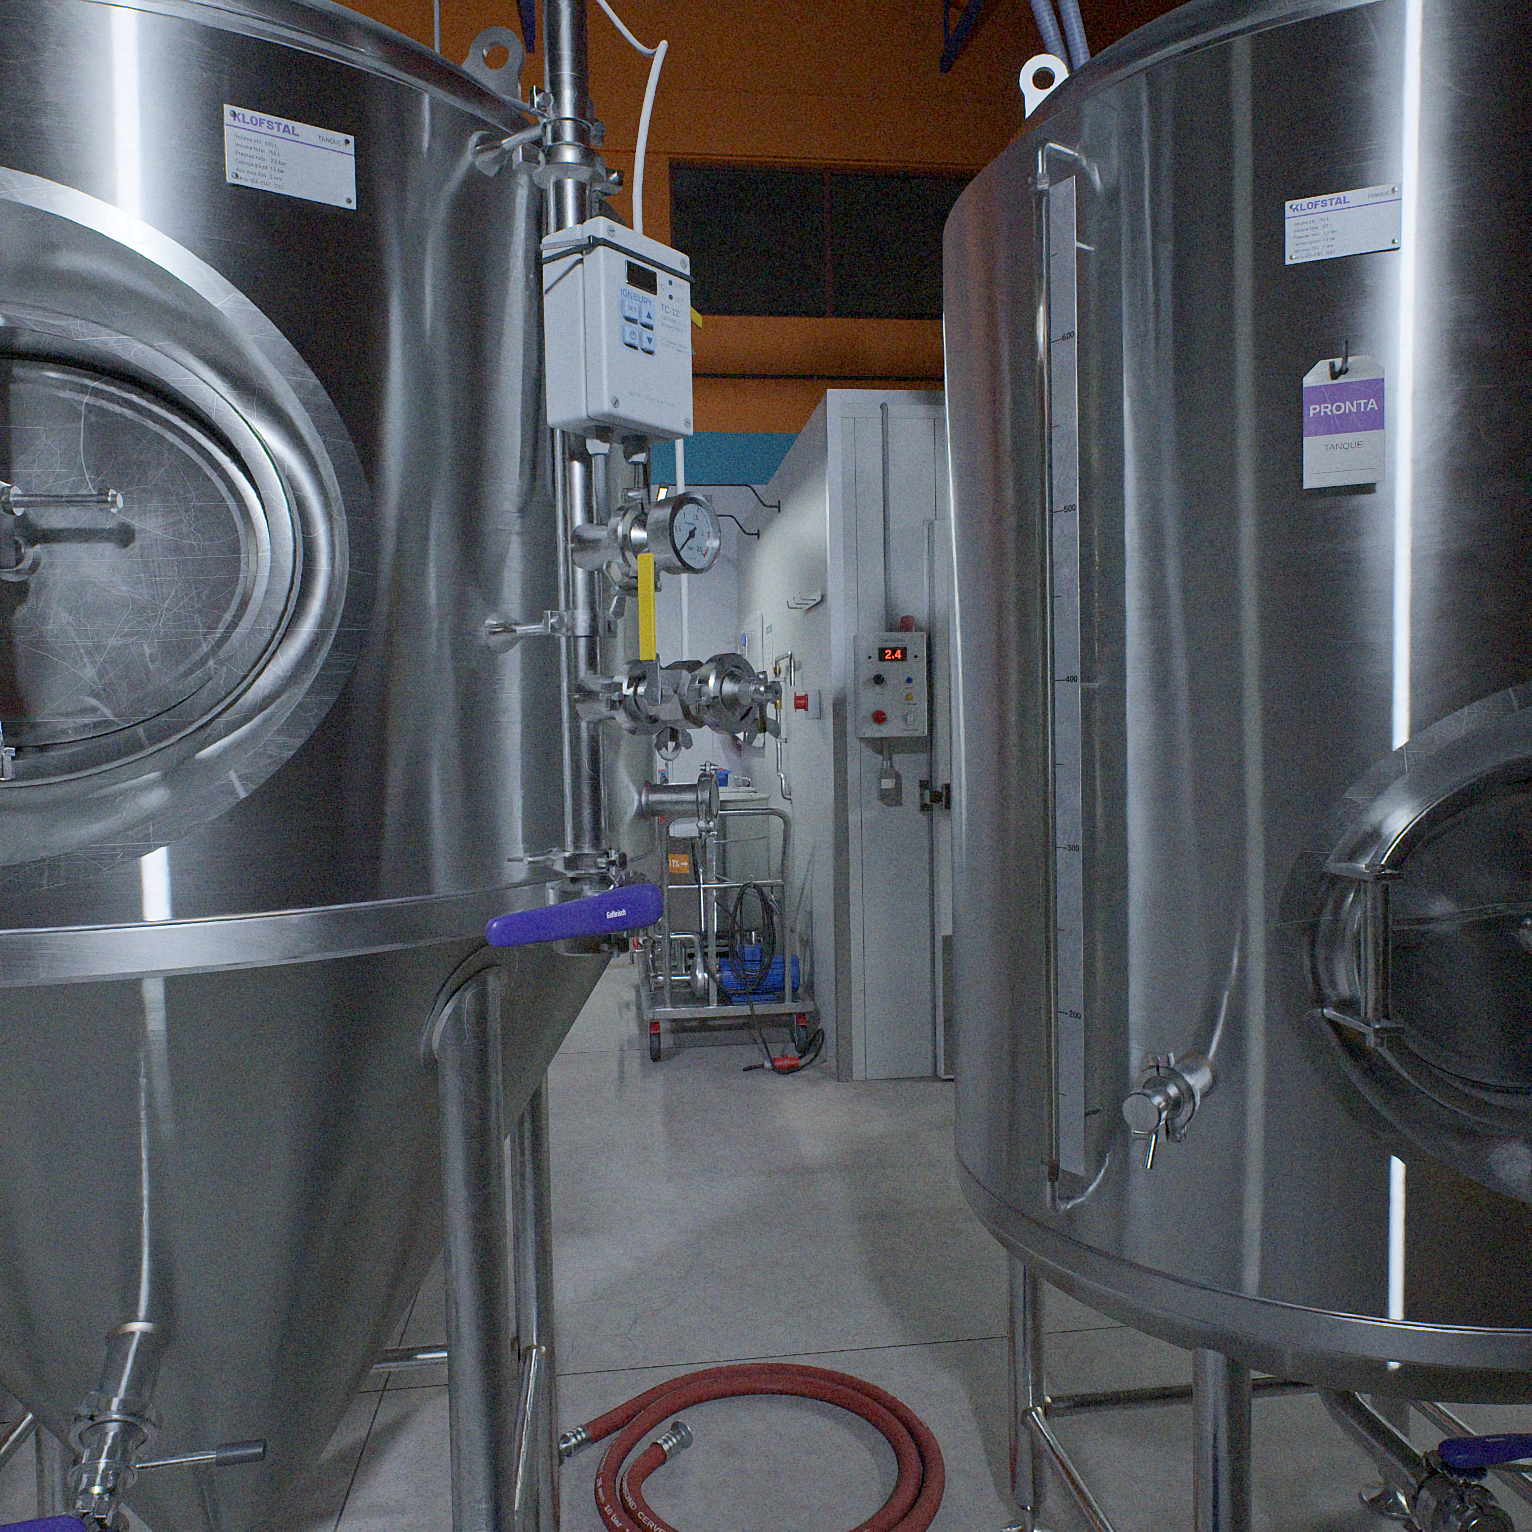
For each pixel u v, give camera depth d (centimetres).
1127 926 130.2
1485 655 113.4
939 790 440.2
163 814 94.5
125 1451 107.4
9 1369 122.4
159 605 102.8
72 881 92.6
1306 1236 120.5
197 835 95.6
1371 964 112.0
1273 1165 121.7
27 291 96.3
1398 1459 148.0
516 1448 159.3
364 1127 114.9
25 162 90.1
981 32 773.5
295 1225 117.0
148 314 97.1
